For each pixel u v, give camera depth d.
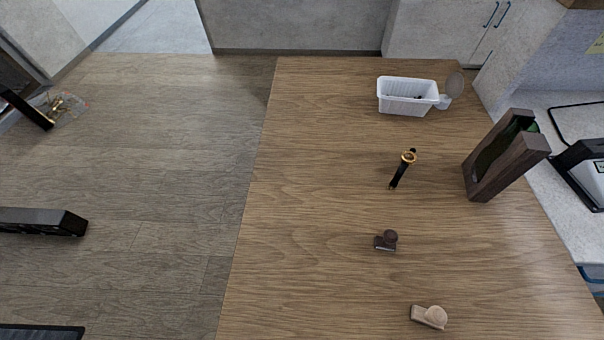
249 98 2.002
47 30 2.058
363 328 0.443
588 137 0.714
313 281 0.491
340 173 0.647
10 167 1.604
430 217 0.570
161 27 2.767
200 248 1.276
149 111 1.919
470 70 2.208
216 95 2.030
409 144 0.705
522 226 0.555
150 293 1.152
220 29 2.222
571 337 0.433
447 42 1.972
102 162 1.621
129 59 2.373
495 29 1.874
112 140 1.739
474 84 0.859
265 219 0.571
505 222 0.561
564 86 0.836
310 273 0.500
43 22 2.027
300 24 2.155
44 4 2.030
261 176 0.644
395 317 0.453
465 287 0.482
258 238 0.545
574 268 0.501
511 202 0.591
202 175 1.551
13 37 1.833
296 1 2.007
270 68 2.258
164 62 2.336
